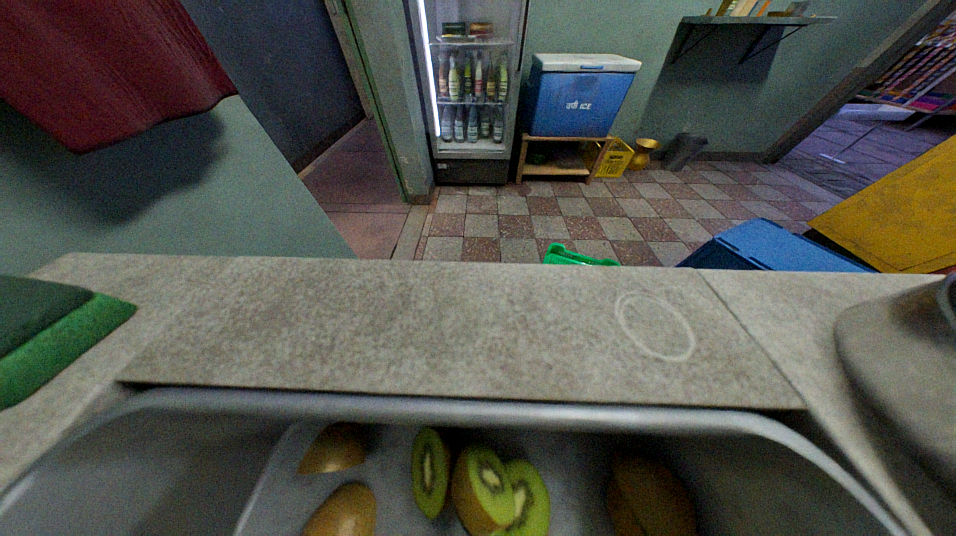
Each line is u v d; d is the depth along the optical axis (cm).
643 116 181.8
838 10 132.0
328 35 226.3
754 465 12.3
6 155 17.2
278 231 41.0
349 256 63.5
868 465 9.8
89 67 17.4
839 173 194.3
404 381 12.1
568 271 17.4
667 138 195.1
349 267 17.7
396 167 139.4
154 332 14.0
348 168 200.7
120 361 12.8
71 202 20.0
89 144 17.6
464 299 15.7
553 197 168.2
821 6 131.0
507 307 15.2
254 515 18.4
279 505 18.8
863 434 10.5
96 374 12.3
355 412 11.1
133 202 23.7
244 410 11.2
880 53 146.3
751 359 12.9
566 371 12.5
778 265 83.0
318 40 212.9
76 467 10.5
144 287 16.3
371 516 17.8
